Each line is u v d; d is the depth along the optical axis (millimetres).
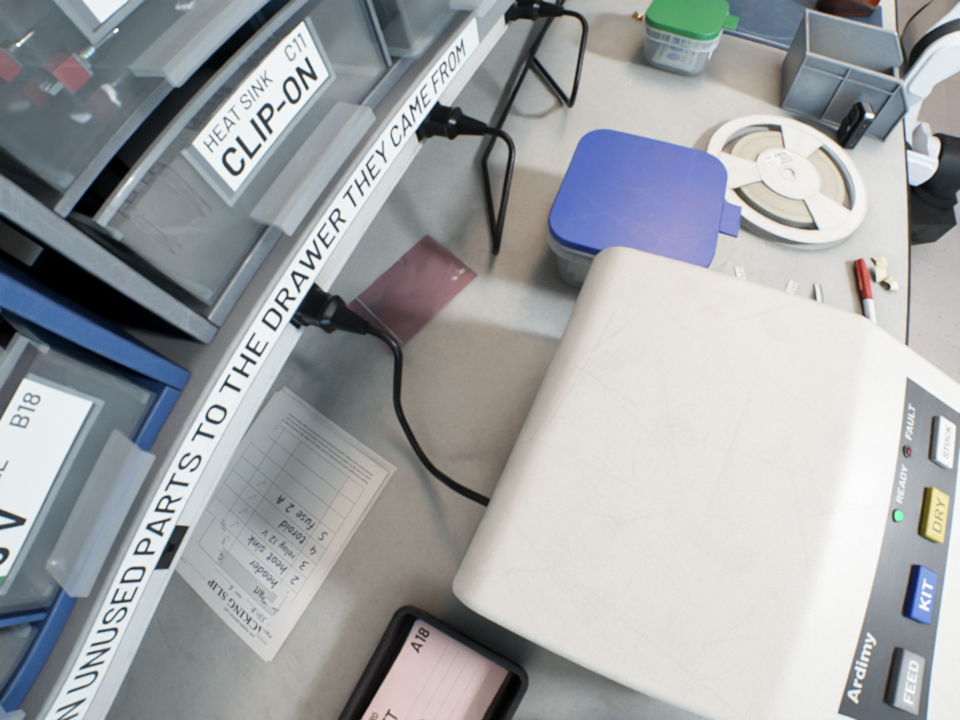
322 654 309
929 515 159
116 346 121
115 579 131
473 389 374
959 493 169
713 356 198
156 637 326
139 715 300
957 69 817
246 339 161
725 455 179
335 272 338
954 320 1169
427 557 328
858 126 386
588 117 474
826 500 161
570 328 228
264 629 320
